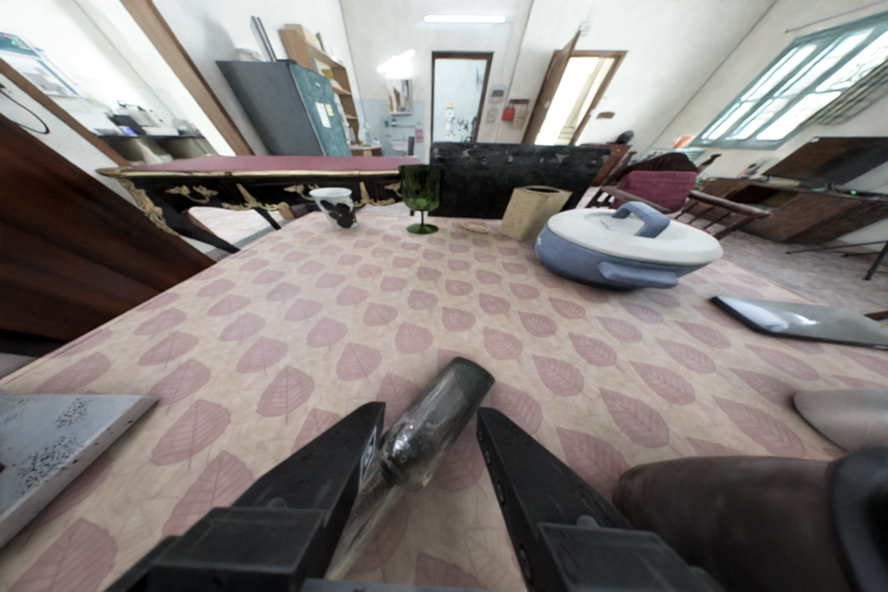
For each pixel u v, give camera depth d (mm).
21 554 89
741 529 57
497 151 397
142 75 2617
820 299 1264
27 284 715
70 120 851
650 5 2458
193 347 175
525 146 388
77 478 108
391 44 2859
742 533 56
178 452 118
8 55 1766
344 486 66
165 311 209
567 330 201
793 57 2274
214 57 1331
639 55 2798
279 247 330
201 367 161
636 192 1261
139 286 978
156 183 774
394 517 100
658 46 2720
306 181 874
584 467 117
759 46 2477
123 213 918
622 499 97
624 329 203
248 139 1607
